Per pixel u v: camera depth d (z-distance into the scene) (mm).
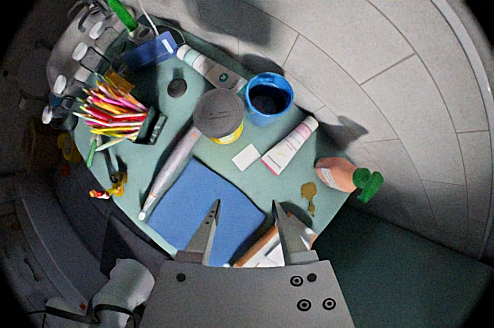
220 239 343
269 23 178
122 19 223
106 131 180
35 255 504
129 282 322
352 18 96
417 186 201
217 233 342
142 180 333
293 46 195
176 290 74
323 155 354
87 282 740
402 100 127
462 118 60
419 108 111
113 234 405
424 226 246
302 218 356
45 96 663
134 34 293
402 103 130
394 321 168
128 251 410
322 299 69
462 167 83
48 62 265
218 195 340
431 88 80
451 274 109
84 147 318
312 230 358
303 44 179
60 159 1045
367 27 93
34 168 661
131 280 334
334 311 59
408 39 67
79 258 858
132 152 330
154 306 60
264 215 345
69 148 1009
